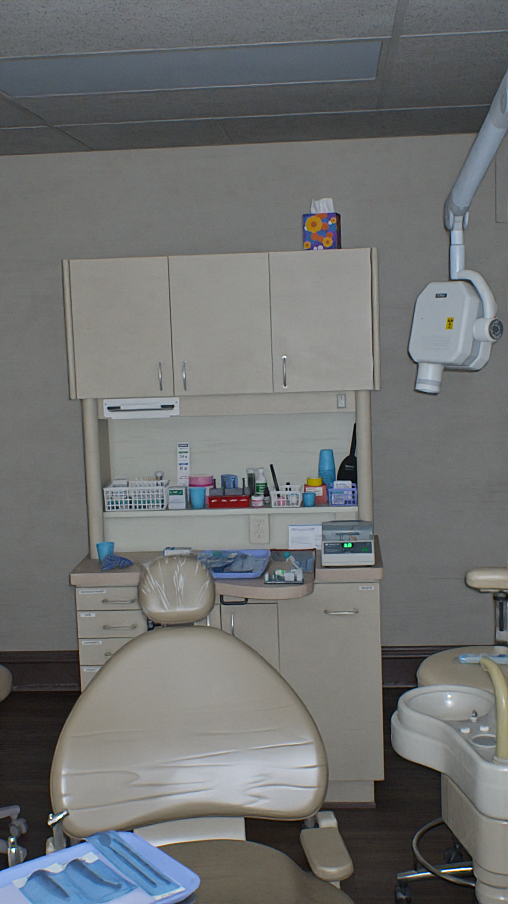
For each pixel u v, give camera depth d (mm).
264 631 3927
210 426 4339
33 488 5307
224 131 4630
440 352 3271
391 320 5087
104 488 4151
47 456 5282
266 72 3465
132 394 4036
